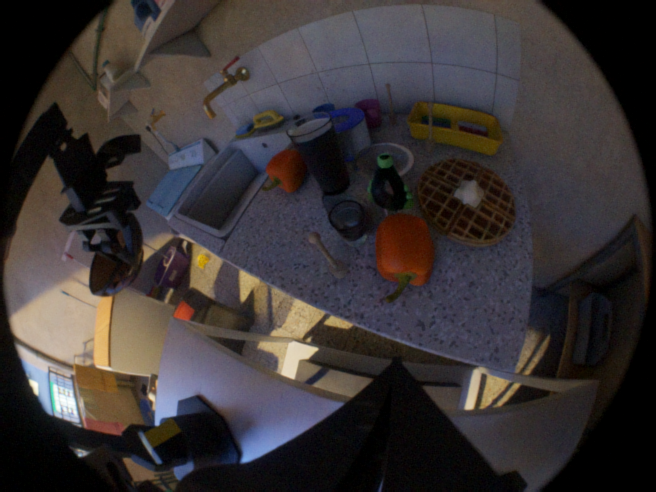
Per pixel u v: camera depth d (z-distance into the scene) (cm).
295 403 23.0
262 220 39.0
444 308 21.1
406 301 23.3
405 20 18.8
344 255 29.3
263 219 39.0
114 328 70.6
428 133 32.7
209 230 44.1
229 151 71.2
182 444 15.1
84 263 90.1
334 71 37.9
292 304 122.0
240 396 25.5
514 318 16.6
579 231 29.7
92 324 94.9
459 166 27.6
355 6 19.2
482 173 25.5
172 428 16.3
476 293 20.3
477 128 31.1
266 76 44.6
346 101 46.0
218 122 73.9
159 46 21.2
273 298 128.5
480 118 29.8
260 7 21.5
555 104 13.4
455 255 23.5
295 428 20.9
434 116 37.1
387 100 40.7
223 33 29.5
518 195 22.9
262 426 22.0
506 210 21.6
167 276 154.6
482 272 21.1
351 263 28.3
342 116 36.6
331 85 42.5
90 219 8.6
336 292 27.0
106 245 11.6
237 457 18.4
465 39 16.4
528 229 20.2
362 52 30.3
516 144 30.3
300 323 114.4
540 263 56.9
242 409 24.2
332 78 40.2
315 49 32.8
